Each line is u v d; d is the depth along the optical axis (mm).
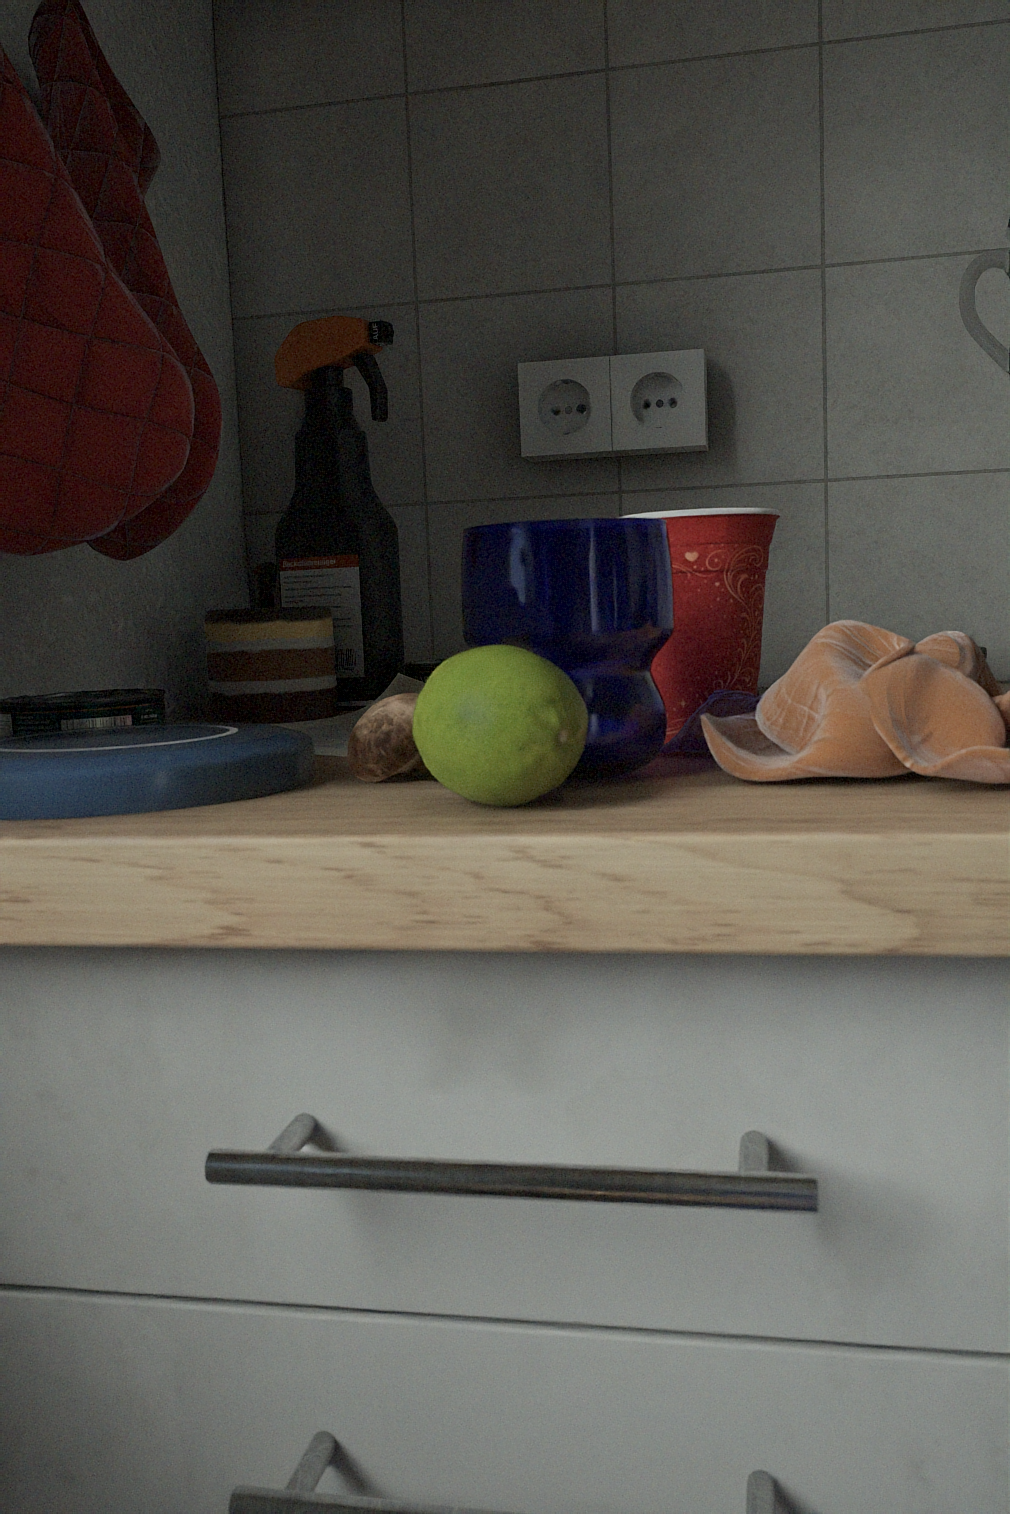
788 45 939
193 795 502
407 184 1003
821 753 476
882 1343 453
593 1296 471
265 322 1038
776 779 492
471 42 981
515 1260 475
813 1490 464
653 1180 417
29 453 625
